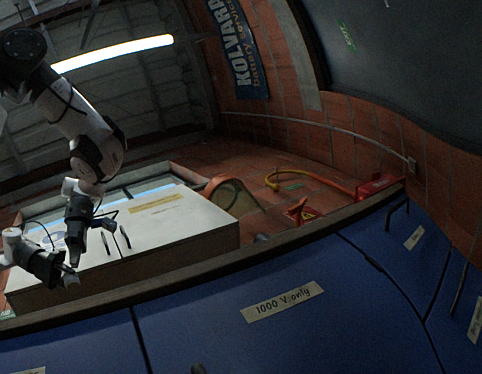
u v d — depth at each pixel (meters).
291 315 0.235
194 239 0.817
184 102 3.253
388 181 0.388
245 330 0.253
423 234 0.121
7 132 3.752
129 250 0.878
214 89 2.347
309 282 0.254
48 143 3.930
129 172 2.551
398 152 0.447
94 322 0.365
